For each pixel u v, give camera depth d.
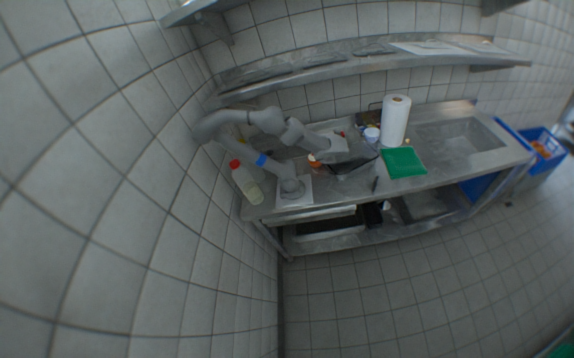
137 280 0.282
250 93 0.589
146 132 0.388
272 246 1.251
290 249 1.287
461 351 0.595
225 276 0.607
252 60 0.751
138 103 0.364
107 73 0.273
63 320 0.120
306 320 1.071
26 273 0.095
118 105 0.307
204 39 0.659
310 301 1.158
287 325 1.074
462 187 1.123
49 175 0.160
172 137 0.484
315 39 0.684
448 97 0.844
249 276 0.796
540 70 0.526
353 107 0.942
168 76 0.482
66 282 0.150
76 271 0.172
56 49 0.150
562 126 0.990
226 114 0.472
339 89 0.865
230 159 0.861
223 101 0.606
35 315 0.084
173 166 0.473
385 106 0.685
